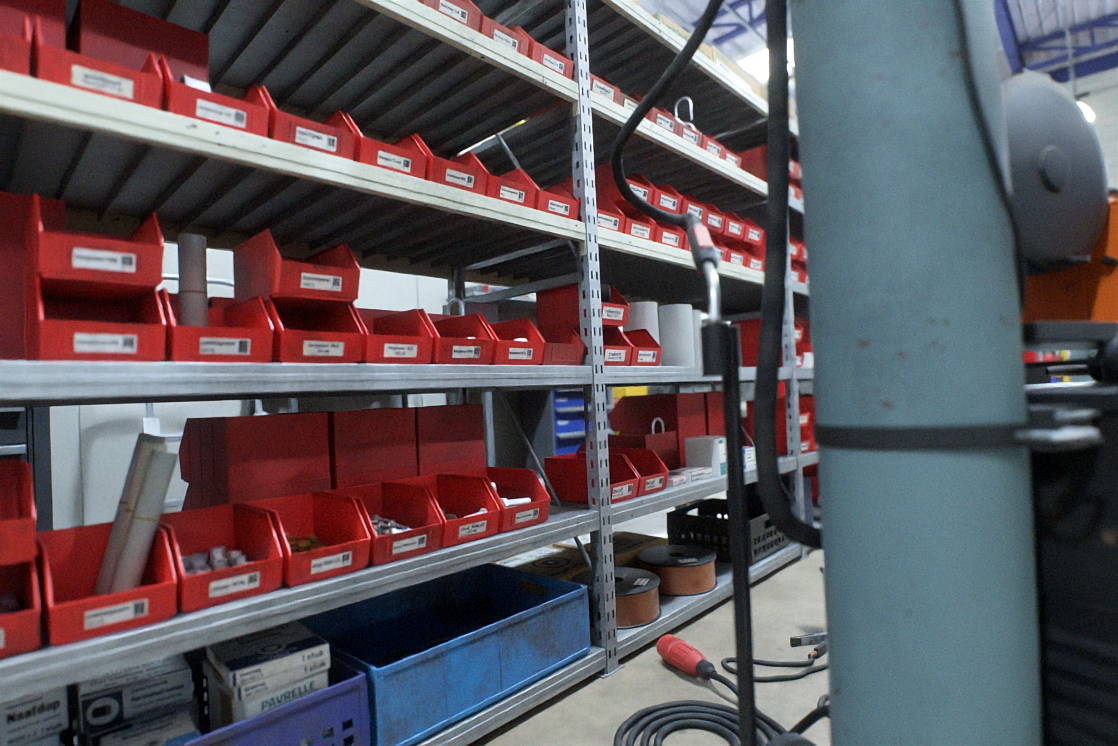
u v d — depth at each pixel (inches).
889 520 25.70
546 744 49.09
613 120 67.51
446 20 50.32
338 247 45.96
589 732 50.58
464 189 51.65
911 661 25.14
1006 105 31.68
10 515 35.73
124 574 34.75
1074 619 27.00
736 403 32.39
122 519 37.98
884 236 25.72
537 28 75.40
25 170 41.34
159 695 41.06
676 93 92.12
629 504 65.17
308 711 39.30
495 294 73.04
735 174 87.99
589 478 62.30
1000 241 25.03
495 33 55.29
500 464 152.07
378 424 54.83
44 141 37.19
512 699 51.70
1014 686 24.29
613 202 70.62
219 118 37.59
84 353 32.07
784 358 99.95
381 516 53.88
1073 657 27.04
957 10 24.60
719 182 94.05
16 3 37.18
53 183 44.00
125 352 33.53
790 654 63.45
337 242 64.84
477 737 48.76
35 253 32.20
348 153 44.04
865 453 26.48
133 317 40.12
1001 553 24.37
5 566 35.40
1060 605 27.52
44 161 40.11
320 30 51.26
